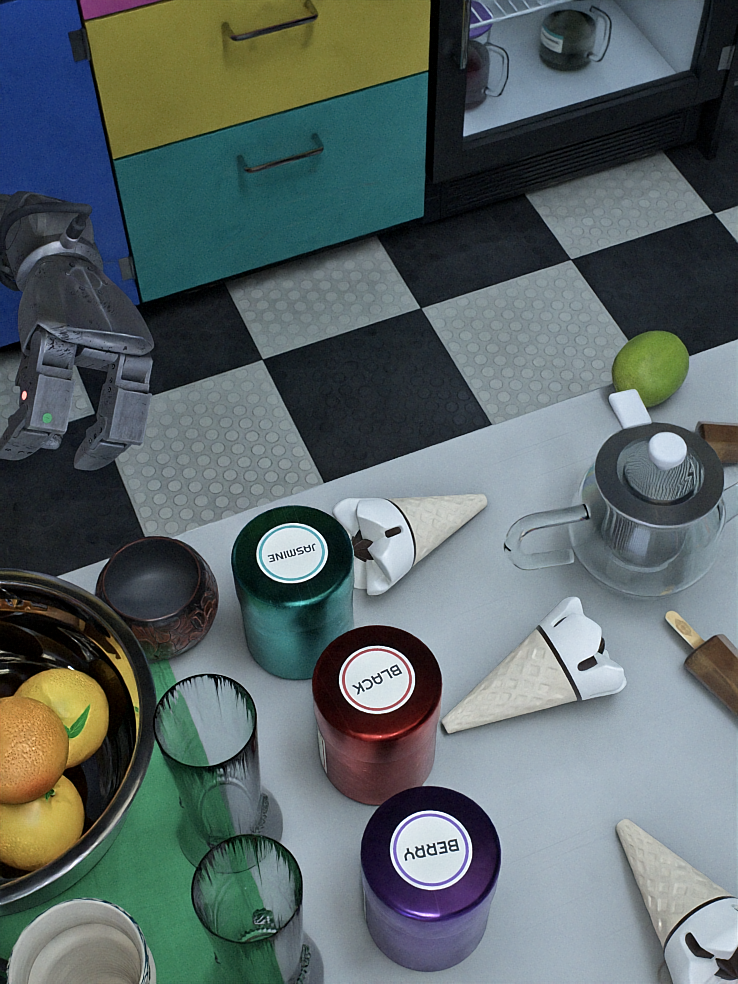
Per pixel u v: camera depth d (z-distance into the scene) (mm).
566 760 954
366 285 2475
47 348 869
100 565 1051
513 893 901
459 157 2382
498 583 1037
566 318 2423
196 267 2327
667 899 855
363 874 806
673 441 934
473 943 861
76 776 947
